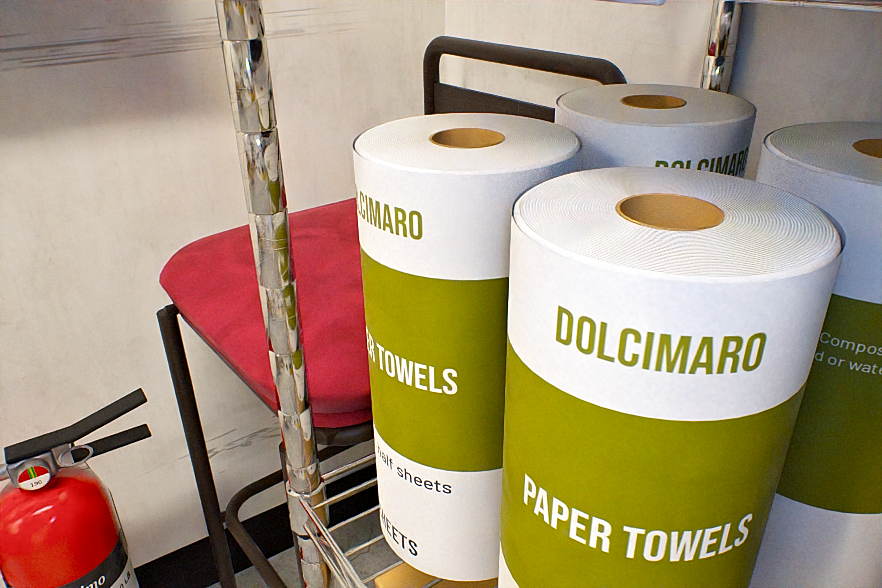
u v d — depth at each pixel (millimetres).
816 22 559
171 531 1054
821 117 576
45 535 749
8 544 746
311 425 513
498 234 344
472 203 334
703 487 265
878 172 318
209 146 863
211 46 820
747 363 240
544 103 852
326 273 704
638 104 475
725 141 411
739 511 278
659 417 251
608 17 734
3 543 747
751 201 287
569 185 309
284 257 444
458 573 455
